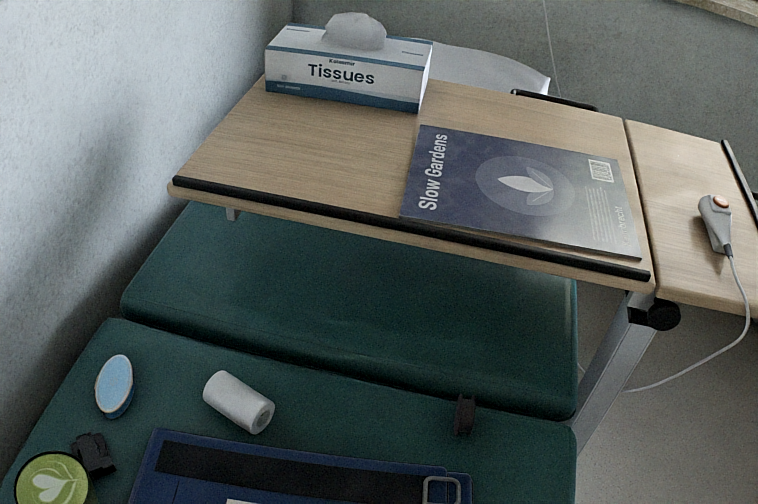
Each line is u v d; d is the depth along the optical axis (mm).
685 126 1504
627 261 653
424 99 898
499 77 1175
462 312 852
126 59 853
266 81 868
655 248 676
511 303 872
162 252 893
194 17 1033
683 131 1514
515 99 927
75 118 764
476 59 1215
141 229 1027
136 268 1036
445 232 647
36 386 779
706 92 1426
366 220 658
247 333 801
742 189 794
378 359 783
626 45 1408
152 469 593
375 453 673
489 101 913
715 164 845
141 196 1003
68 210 796
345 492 596
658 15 1336
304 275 881
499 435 703
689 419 1479
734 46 1325
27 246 716
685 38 1352
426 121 847
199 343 774
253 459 615
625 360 942
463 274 909
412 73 820
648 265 651
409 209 682
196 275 862
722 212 693
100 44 775
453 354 793
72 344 865
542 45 1466
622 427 1456
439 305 858
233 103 1316
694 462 1375
